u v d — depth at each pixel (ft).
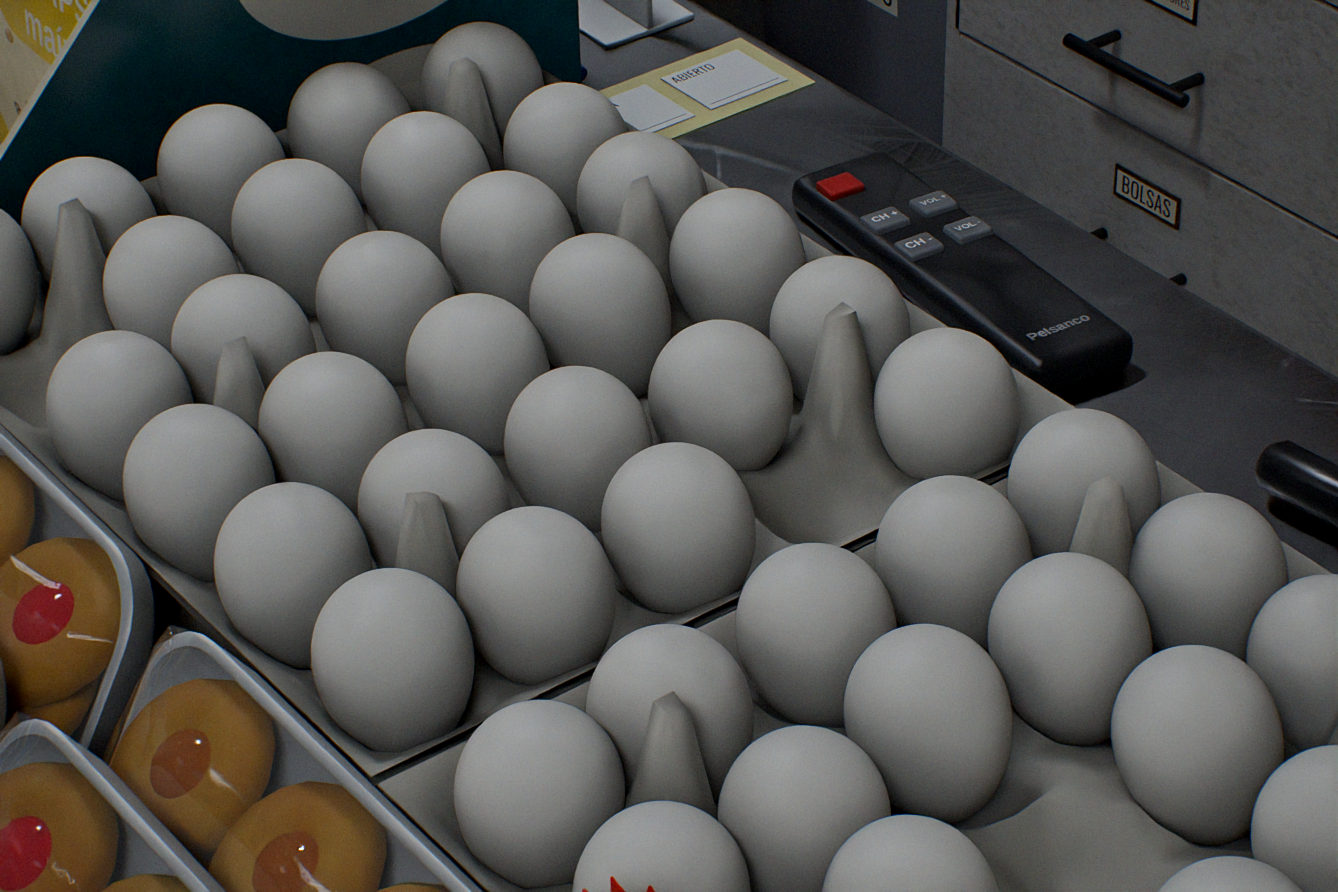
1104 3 8.454
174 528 2.848
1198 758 2.521
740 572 2.824
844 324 2.965
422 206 3.292
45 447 3.022
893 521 2.754
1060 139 8.821
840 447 3.016
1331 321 8.184
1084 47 8.371
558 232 3.208
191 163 3.308
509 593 2.693
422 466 2.802
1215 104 8.241
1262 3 7.957
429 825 2.558
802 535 3.001
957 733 2.551
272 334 3.034
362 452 2.921
